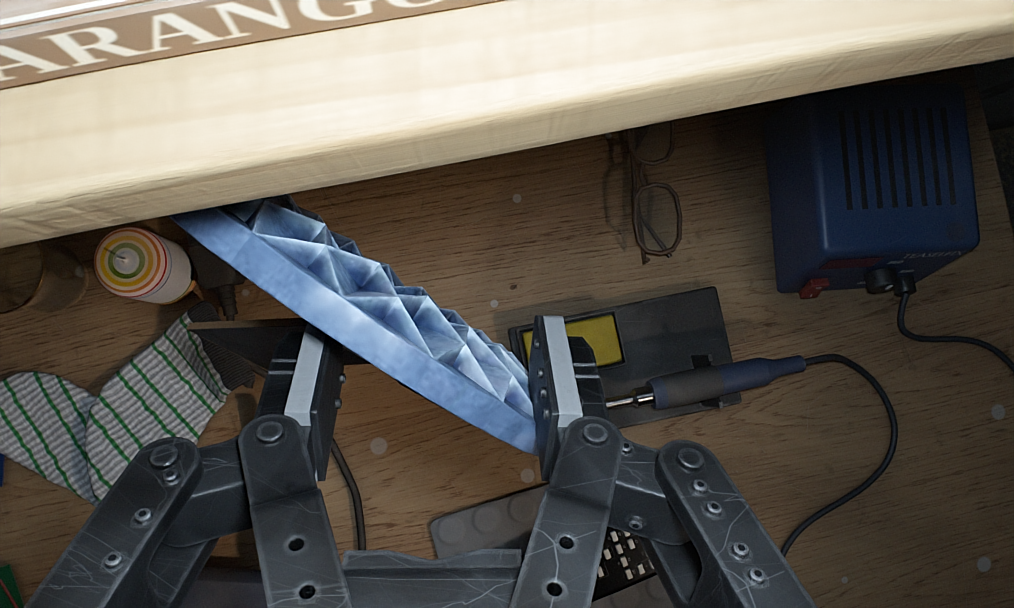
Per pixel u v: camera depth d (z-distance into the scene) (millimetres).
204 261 542
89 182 98
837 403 595
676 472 144
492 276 583
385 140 102
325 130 100
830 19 105
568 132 117
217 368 537
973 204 522
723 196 598
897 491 595
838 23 105
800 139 534
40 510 553
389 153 108
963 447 600
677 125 599
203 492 140
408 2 96
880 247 517
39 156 97
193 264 558
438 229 582
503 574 125
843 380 597
